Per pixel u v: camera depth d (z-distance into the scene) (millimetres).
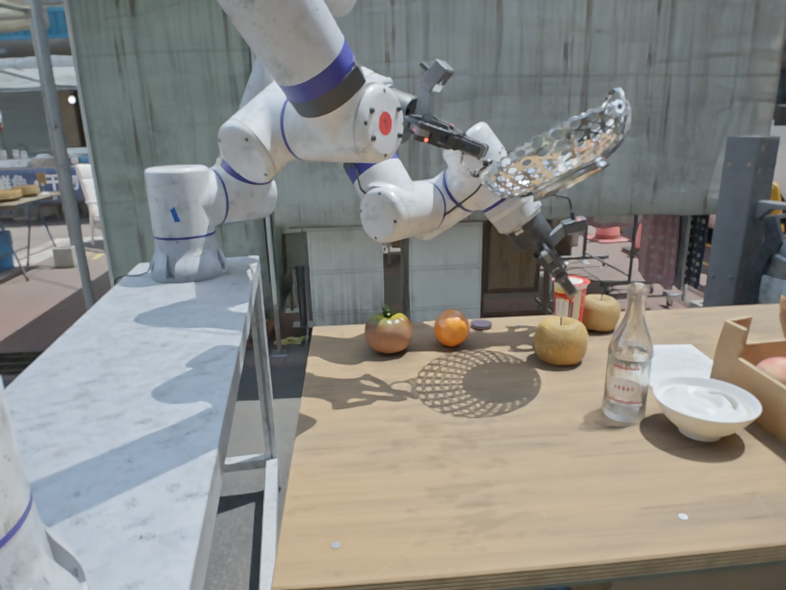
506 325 1149
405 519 590
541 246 1021
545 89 2613
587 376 911
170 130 2670
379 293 2969
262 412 1796
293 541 561
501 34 2523
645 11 2528
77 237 2702
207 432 708
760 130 2747
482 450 712
